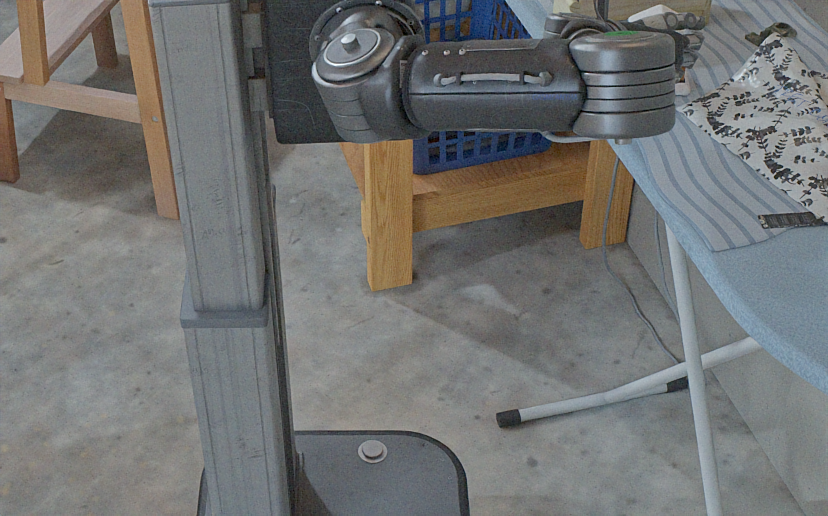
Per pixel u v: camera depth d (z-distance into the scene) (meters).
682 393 2.397
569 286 2.655
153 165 2.939
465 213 2.670
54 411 2.600
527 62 1.131
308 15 1.313
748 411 2.304
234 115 1.366
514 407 2.434
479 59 1.158
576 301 2.620
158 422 2.538
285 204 2.989
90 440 2.528
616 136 1.093
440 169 2.650
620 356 2.490
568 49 1.134
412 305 2.681
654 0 1.717
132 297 2.824
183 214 1.467
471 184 2.621
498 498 2.282
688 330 1.832
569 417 2.396
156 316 2.768
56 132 3.342
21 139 3.340
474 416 2.433
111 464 2.474
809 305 1.335
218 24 1.294
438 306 2.668
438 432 2.416
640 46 1.069
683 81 1.630
